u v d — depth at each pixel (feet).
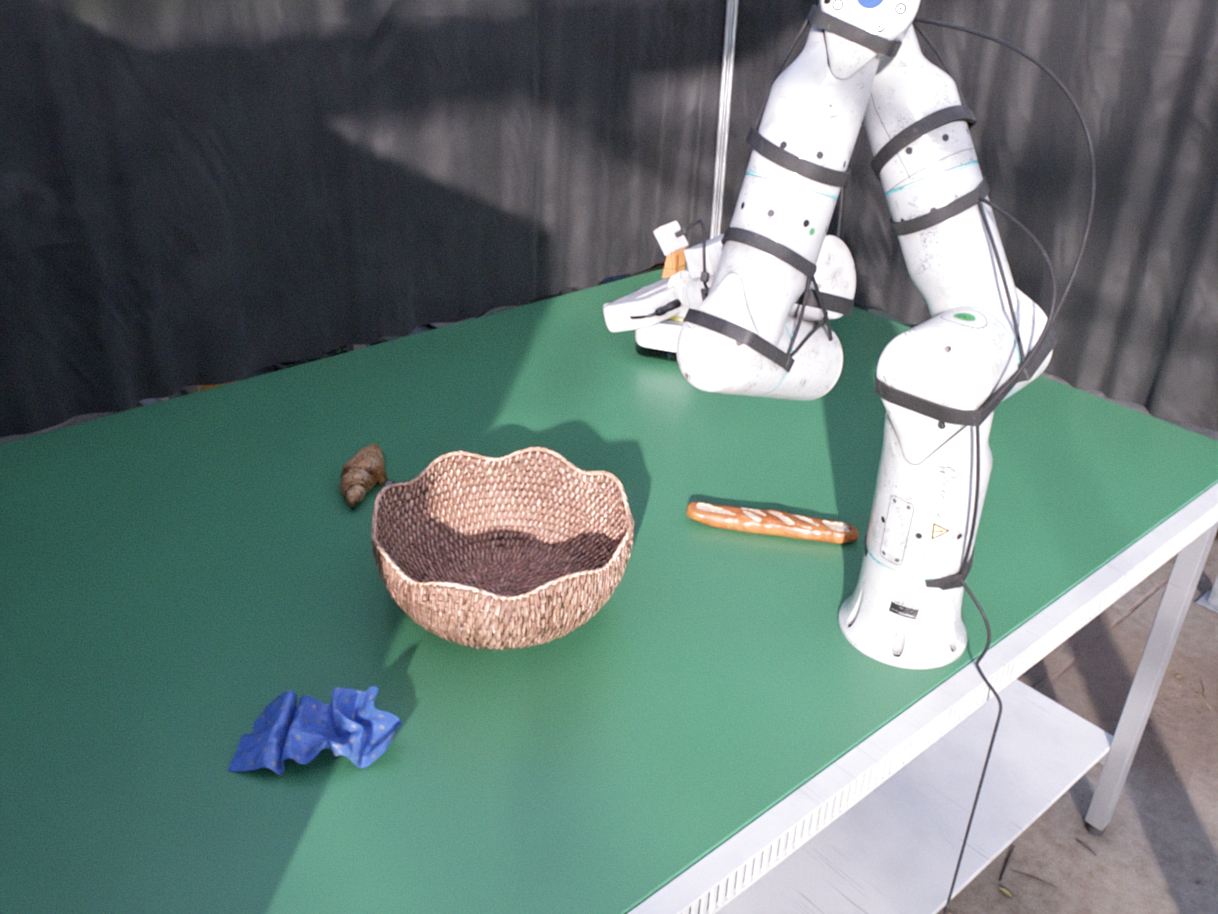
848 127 3.560
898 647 4.153
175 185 5.650
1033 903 6.702
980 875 6.881
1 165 5.053
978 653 4.217
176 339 6.020
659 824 3.414
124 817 3.384
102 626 4.225
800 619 4.380
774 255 3.608
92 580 4.494
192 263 5.864
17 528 4.828
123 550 4.695
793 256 3.624
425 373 6.428
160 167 5.573
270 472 5.332
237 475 5.297
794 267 3.641
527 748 3.695
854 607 4.278
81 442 5.557
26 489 5.128
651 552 4.787
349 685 3.957
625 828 3.396
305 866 3.235
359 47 6.007
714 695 3.959
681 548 4.821
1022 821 6.320
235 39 5.585
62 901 3.105
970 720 7.074
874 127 3.737
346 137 6.169
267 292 6.283
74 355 5.672
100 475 5.263
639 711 3.873
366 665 4.059
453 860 3.269
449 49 6.370
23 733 3.697
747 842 3.371
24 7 4.885
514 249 7.280
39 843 3.286
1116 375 6.290
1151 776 7.689
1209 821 7.330
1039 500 5.280
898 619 4.093
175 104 5.485
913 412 3.675
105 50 5.176
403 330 6.917
